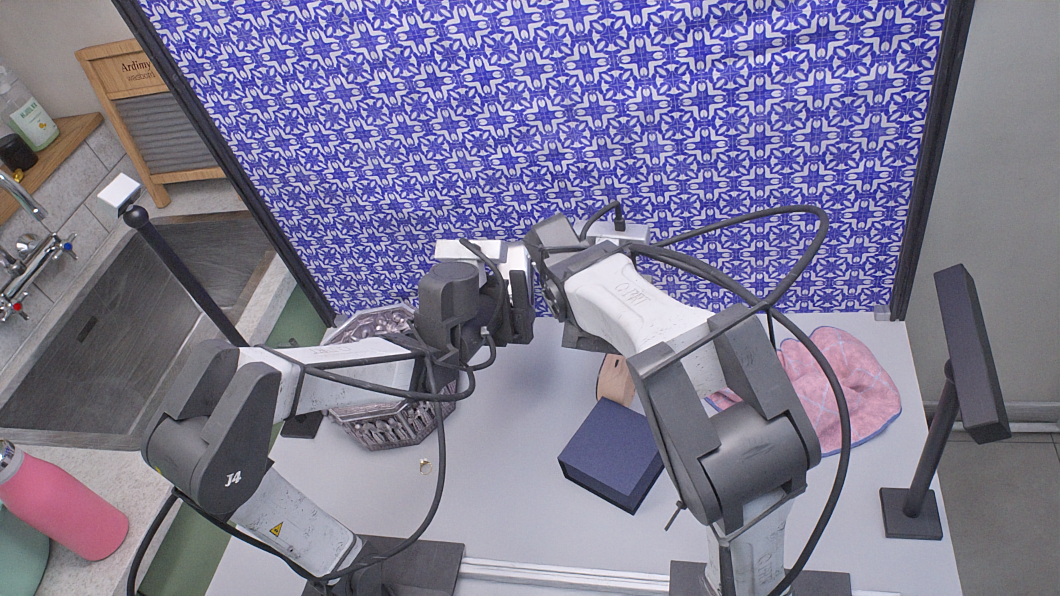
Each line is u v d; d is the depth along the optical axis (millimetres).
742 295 478
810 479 875
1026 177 1194
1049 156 1157
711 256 998
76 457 1064
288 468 1075
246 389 565
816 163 852
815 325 1030
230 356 610
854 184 864
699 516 474
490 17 786
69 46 1346
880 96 772
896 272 952
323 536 714
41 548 926
